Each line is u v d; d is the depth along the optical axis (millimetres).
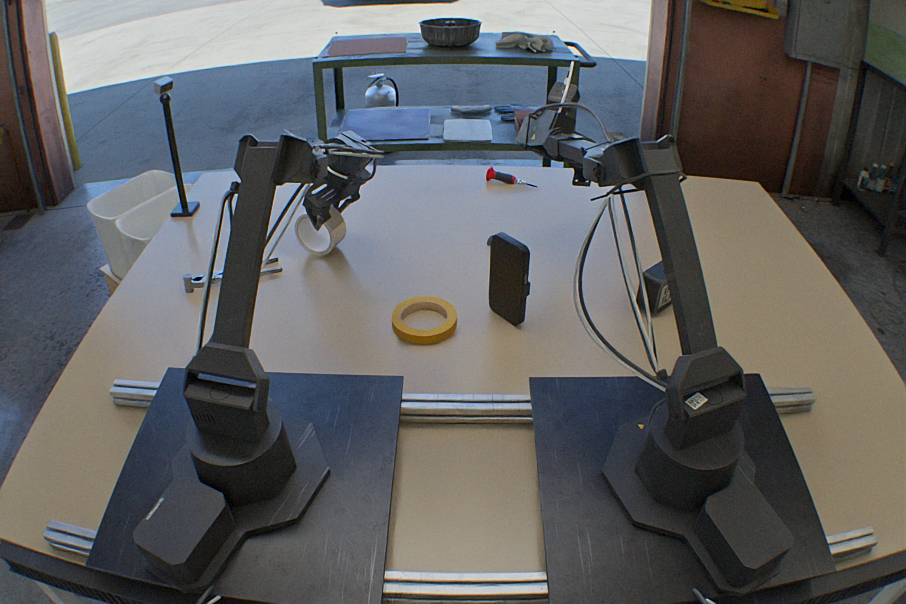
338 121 2710
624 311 1084
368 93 3457
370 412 841
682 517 677
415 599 636
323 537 675
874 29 2515
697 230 1329
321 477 737
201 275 1141
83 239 2939
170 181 2192
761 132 3145
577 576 631
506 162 3559
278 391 871
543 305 1098
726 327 1044
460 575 643
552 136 896
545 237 1289
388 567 683
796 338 1015
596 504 712
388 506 715
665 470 674
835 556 620
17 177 3131
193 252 1255
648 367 964
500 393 923
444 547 707
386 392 873
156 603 616
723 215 1395
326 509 708
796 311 1082
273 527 679
